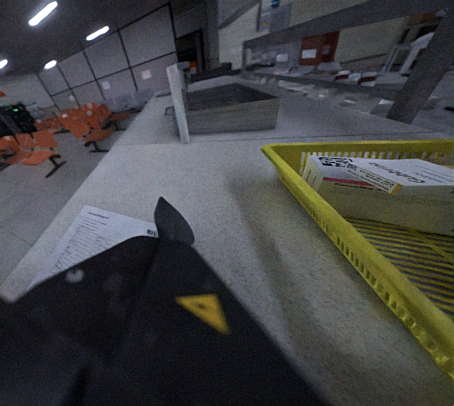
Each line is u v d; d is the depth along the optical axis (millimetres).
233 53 3018
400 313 118
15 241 1298
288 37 643
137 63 3711
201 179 325
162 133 615
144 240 80
